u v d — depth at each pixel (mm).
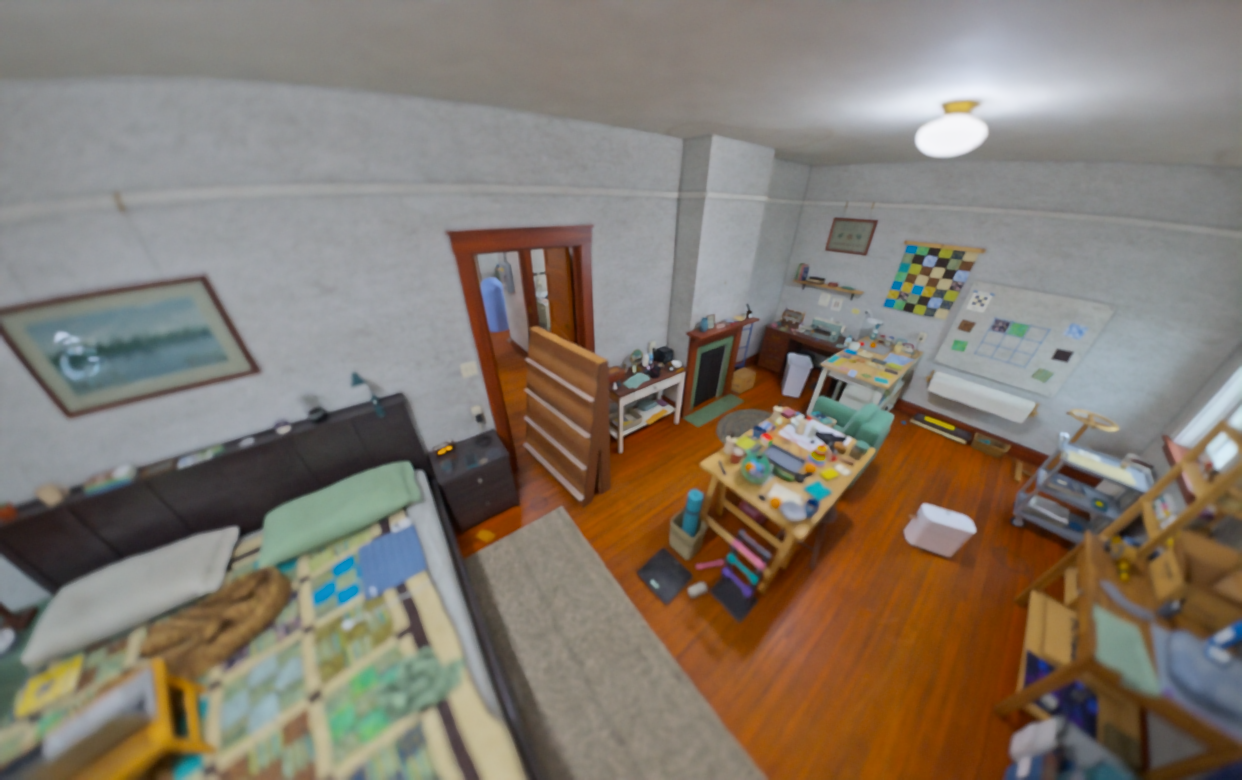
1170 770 1022
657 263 3151
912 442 3553
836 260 4206
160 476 1461
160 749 828
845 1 815
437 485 2436
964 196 3072
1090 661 1190
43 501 1199
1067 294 2711
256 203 1407
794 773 1391
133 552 1496
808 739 1496
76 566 1347
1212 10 587
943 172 3138
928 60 1104
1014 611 1973
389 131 1603
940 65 1132
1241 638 1046
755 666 1776
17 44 652
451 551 2052
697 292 3223
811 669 1757
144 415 1416
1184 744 1094
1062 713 1247
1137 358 2468
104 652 1168
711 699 1647
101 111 998
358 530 1838
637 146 2510
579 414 2501
